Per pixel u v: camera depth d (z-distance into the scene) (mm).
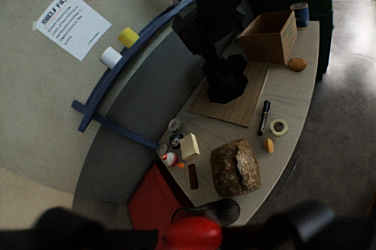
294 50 361
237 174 261
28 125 219
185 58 595
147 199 534
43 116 265
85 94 371
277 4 537
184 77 638
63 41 229
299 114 274
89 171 470
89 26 270
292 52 365
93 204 483
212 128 473
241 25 678
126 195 666
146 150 657
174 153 545
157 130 658
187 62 612
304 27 341
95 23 279
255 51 430
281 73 369
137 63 463
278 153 275
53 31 183
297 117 275
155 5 380
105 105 443
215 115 484
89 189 488
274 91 363
